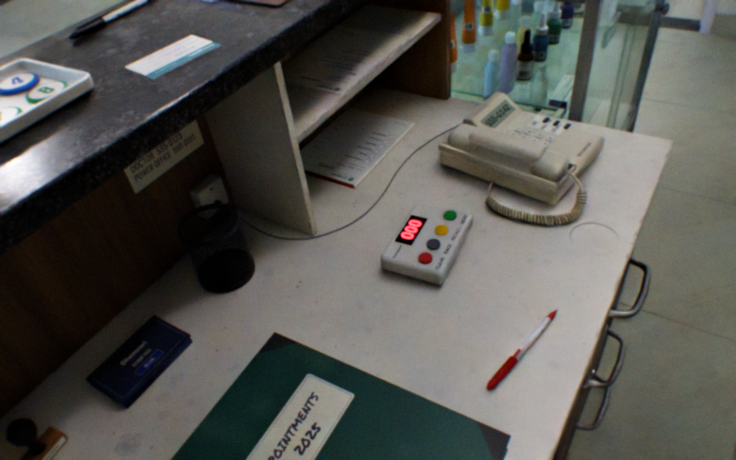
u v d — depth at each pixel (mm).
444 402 620
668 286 1660
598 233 789
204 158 828
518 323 689
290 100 817
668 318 1577
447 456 555
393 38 936
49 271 667
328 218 877
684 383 1425
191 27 669
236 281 791
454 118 1055
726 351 1480
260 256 829
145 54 623
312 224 836
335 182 942
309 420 601
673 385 1424
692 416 1359
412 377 648
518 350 646
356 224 859
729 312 1570
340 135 1038
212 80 562
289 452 576
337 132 1047
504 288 733
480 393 624
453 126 1035
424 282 756
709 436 1319
